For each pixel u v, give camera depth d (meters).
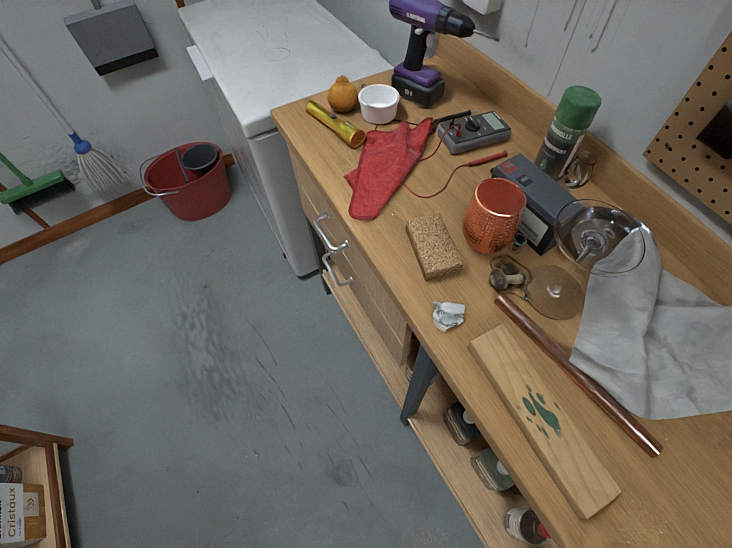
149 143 1.699
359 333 1.305
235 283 1.642
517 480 0.469
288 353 1.475
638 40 0.548
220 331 1.522
